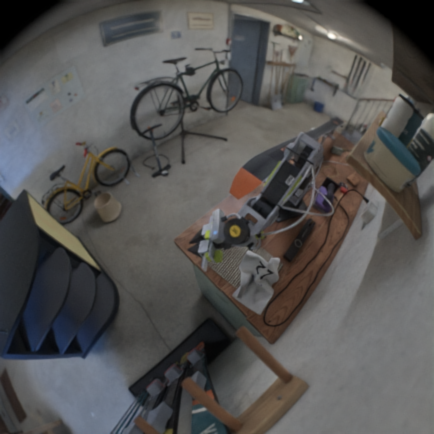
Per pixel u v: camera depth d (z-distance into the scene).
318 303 0.510
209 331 1.380
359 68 1.389
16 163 0.859
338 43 1.101
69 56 0.489
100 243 1.667
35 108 0.654
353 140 2.515
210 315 1.433
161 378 1.152
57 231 0.980
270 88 2.454
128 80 1.185
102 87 1.056
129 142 1.887
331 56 1.645
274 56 1.850
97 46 0.595
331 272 0.606
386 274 0.248
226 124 2.492
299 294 0.636
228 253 0.691
